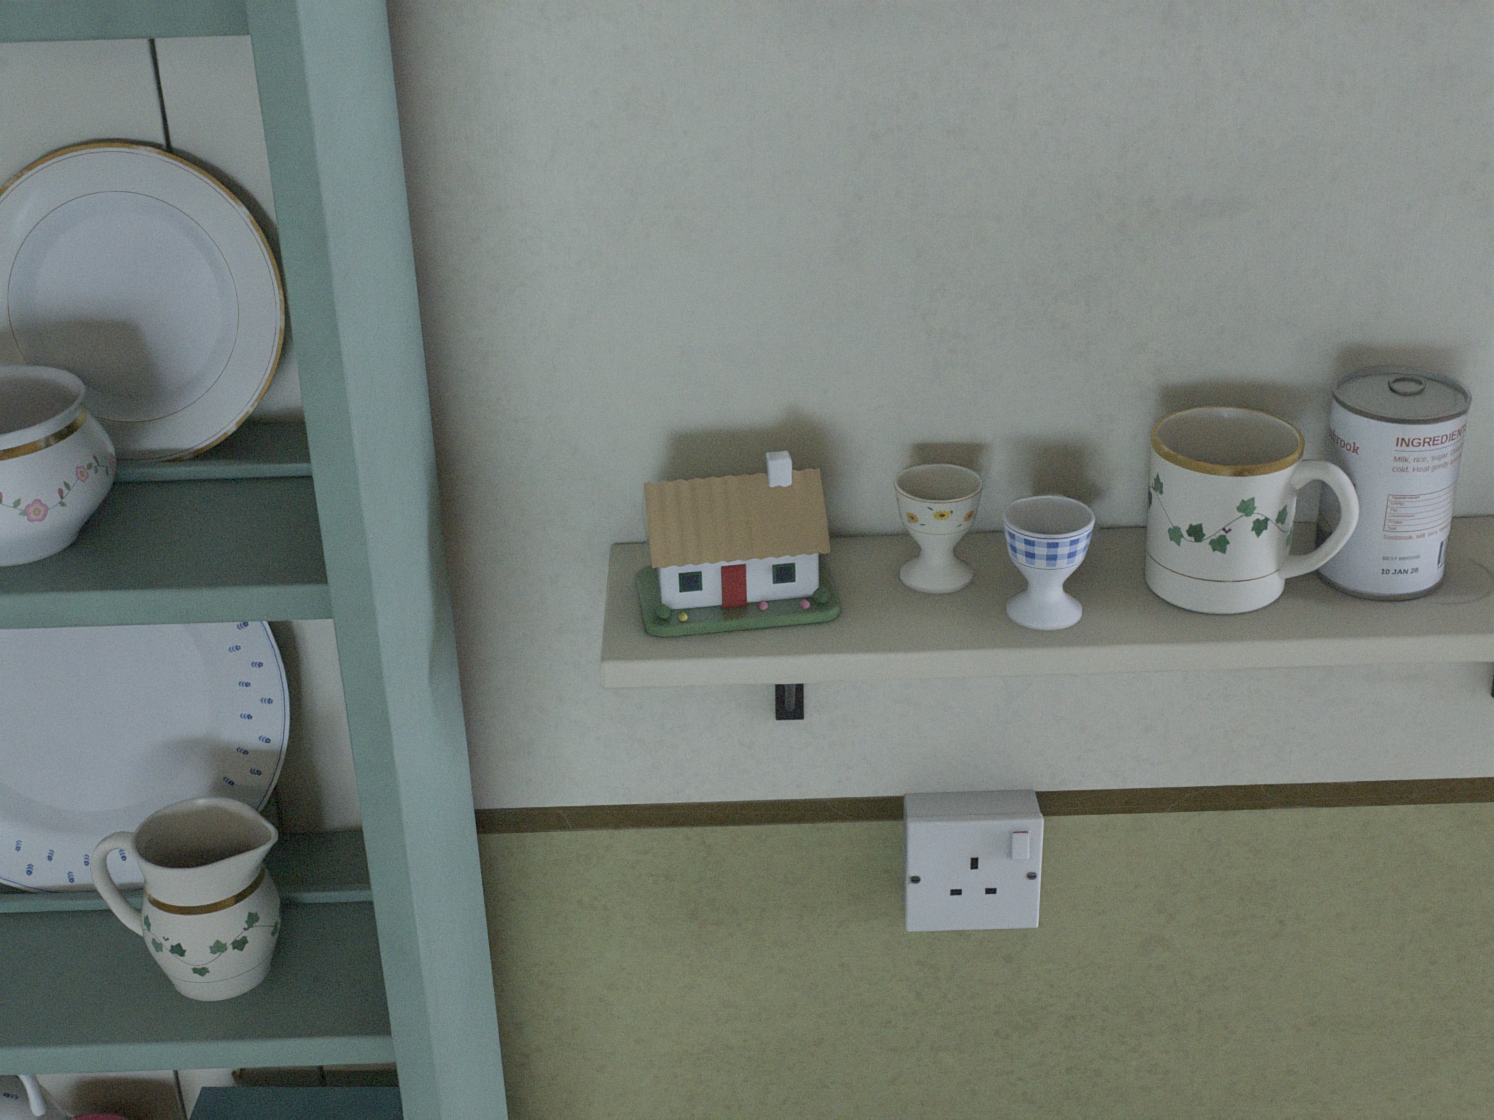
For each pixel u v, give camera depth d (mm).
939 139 1109
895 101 1098
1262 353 1171
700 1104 1439
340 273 903
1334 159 1117
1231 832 1333
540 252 1136
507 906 1353
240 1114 1297
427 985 1083
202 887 1099
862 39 1082
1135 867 1345
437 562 1167
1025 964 1383
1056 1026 1410
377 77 1016
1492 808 1327
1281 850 1341
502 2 1070
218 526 1034
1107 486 1211
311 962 1168
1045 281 1149
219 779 1210
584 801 1314
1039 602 1122
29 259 1082
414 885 1051
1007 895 1310
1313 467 1093
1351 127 1109
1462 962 1388
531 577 1235
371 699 993
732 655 1103
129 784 1225
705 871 1342
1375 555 1124
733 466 1201
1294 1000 1402
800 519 1122
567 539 1223
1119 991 1396
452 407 1180
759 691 1276
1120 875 1348
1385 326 1165
